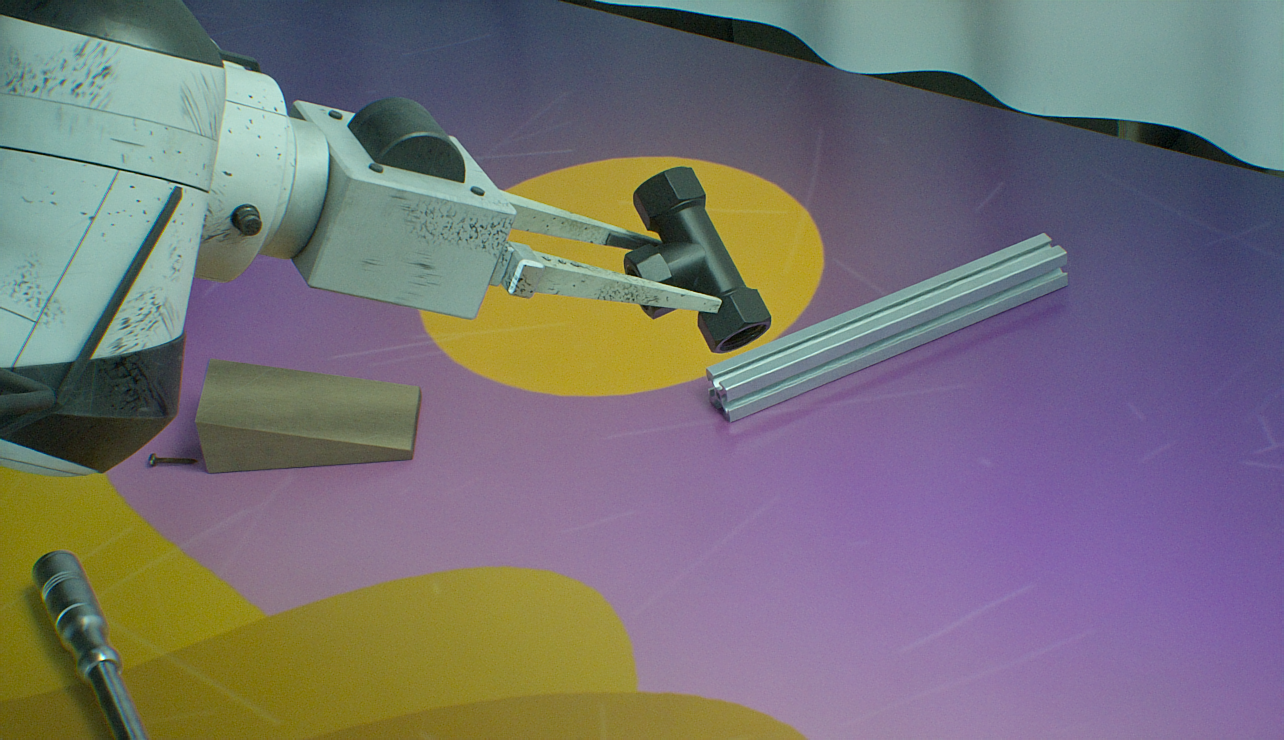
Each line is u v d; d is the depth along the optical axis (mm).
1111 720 1494
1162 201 1843
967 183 1882
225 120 1178
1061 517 1620
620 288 1275
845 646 1558
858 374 1739
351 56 2089
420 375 1785
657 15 2347
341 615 1621
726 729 1519
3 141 1057
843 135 1941
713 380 1717
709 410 1728
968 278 1769
